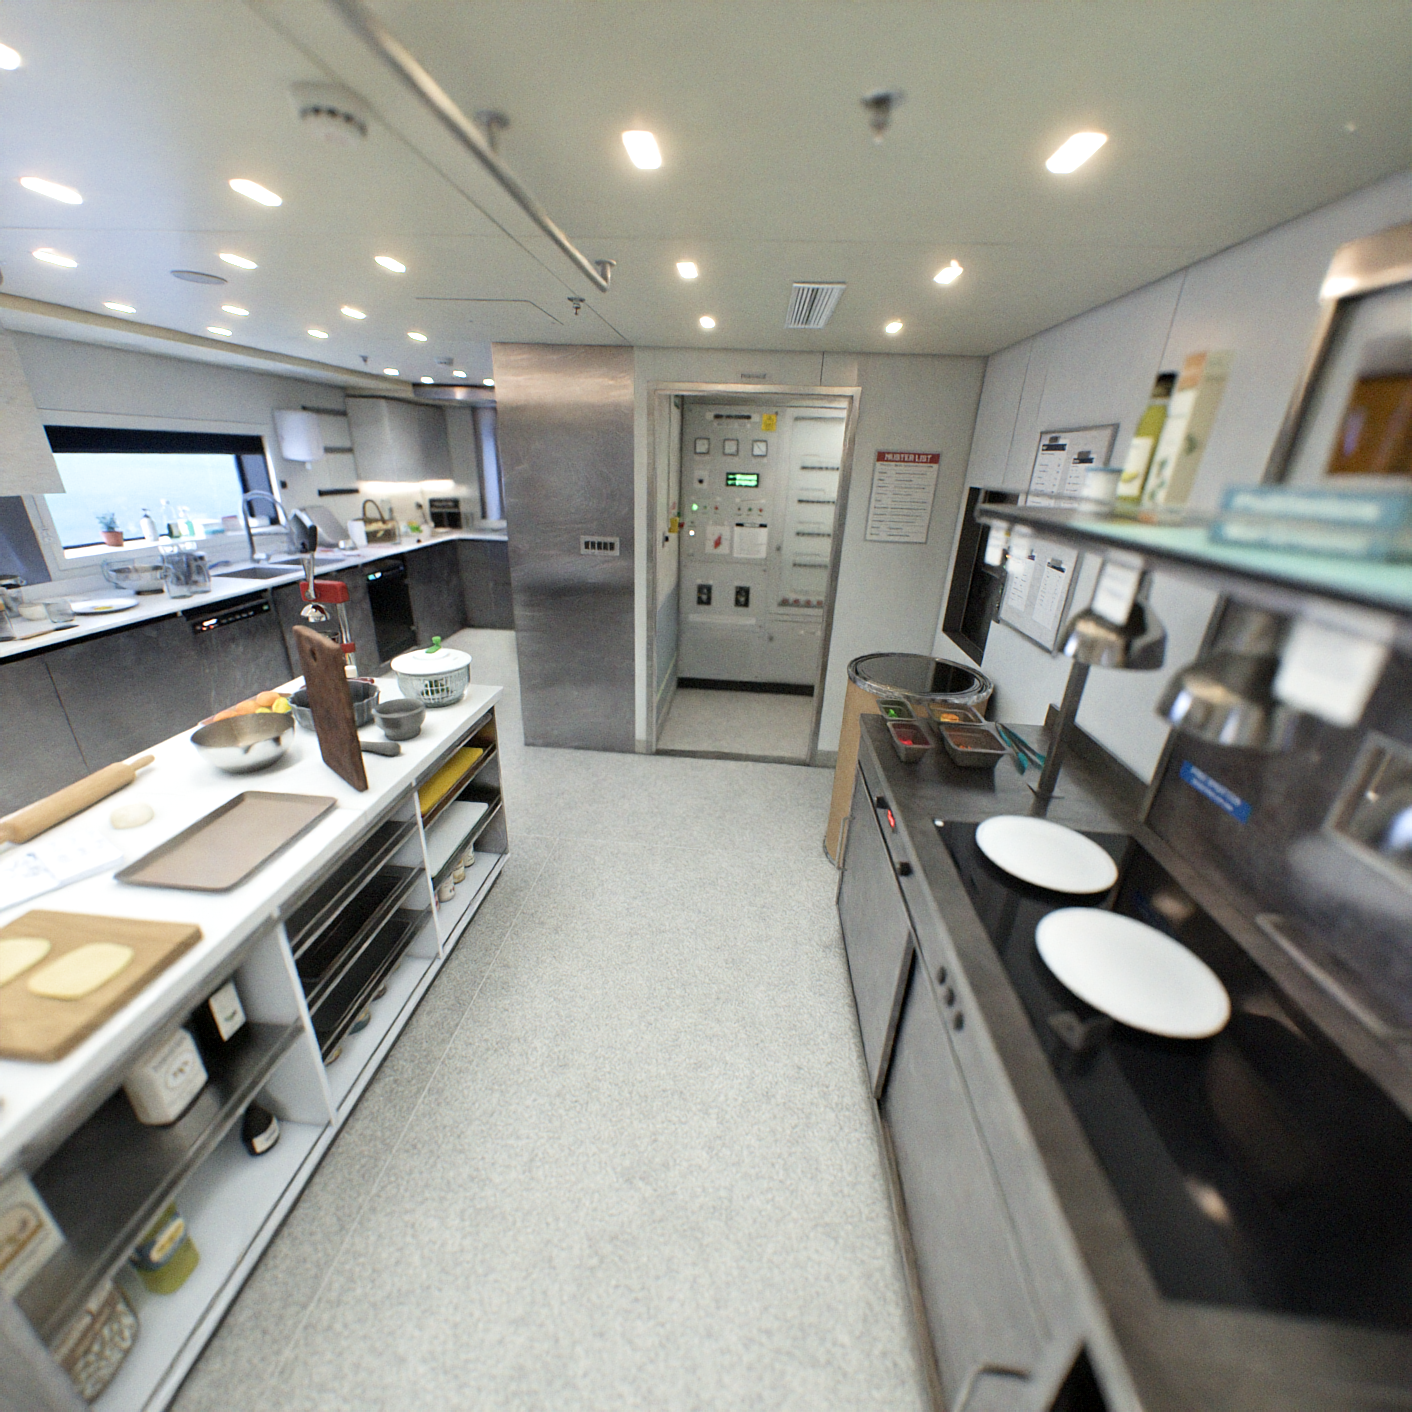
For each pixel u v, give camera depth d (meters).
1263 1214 0.696
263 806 1.520
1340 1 0.646
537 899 2.481
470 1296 1.314
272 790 1.593
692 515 4.267
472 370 4.053
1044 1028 0.917
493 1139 1.614
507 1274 1.351
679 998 2.055
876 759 1.762
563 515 3.217
